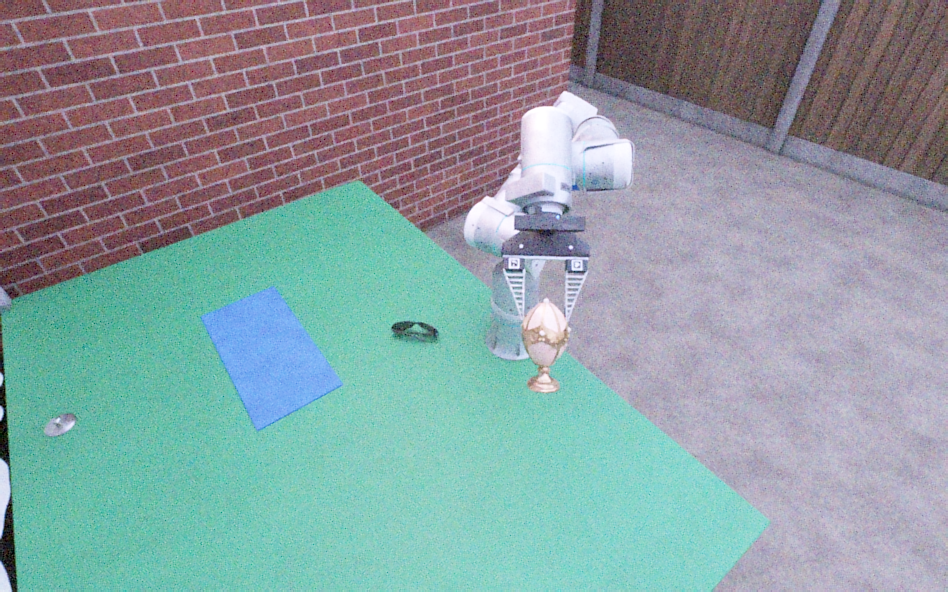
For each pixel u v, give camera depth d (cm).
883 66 337.1
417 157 300.8
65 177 197.2
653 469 117.1
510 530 107.1
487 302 161.3
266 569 102.0
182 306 162.1
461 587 99.0
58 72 180.4
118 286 170.1
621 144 100.7
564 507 110.7
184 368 142.4
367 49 248.0
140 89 198.2
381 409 130.9
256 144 237.3
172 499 113.4
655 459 119.0
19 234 197.1
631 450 120.9
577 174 102.0
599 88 524.0
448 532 107.0
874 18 330.6
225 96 218.6
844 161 377.6
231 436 125.5
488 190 354.8
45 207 198.0
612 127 121.8
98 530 108.5
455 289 166.3
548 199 91.4
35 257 204.3
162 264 178.9
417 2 252.1
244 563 103.0
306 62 232.8
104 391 136.7
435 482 115.5
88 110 191.3
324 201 209.6
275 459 120.6
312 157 258.4
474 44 286.0
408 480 116.0
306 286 168.6
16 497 114.4
